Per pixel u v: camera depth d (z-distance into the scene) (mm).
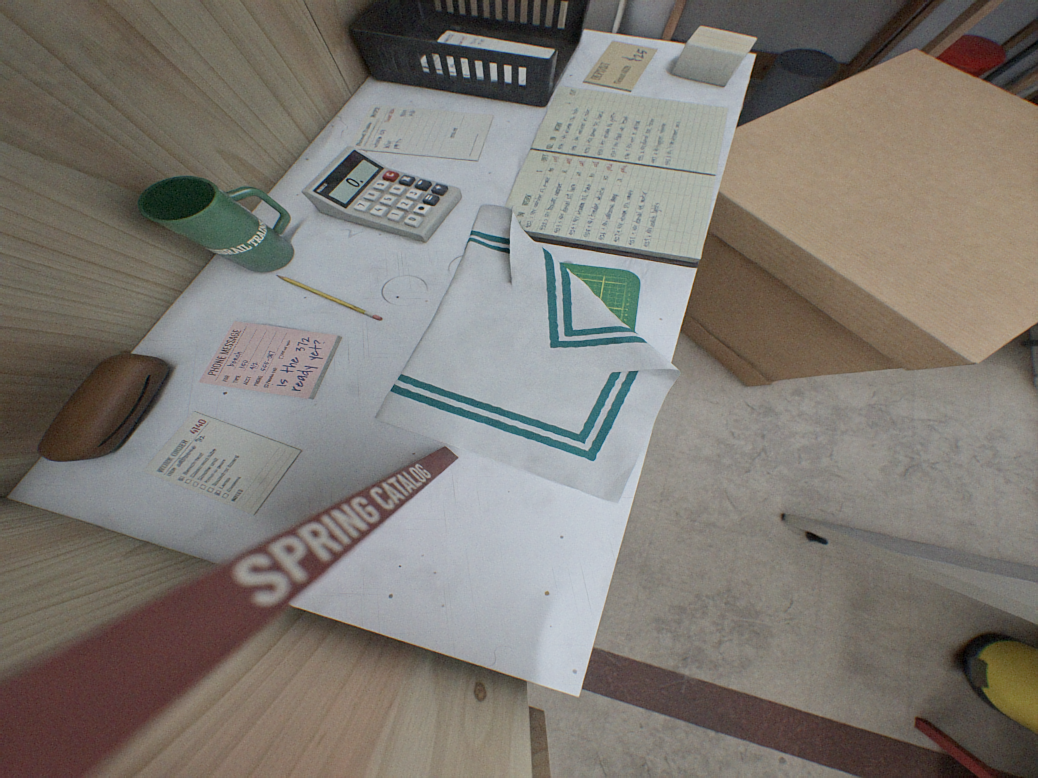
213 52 284
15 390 253
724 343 1012
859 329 642
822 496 950
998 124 728
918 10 1092
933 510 936
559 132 393
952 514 933
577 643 236
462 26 476
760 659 825
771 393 1052
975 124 730
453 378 297
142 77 251
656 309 326
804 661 823
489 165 391
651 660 825
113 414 264
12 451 265
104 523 264
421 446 283
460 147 399
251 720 171
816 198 660
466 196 375
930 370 1075
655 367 275
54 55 210
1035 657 760
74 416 254
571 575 250
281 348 306
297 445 284
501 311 320
